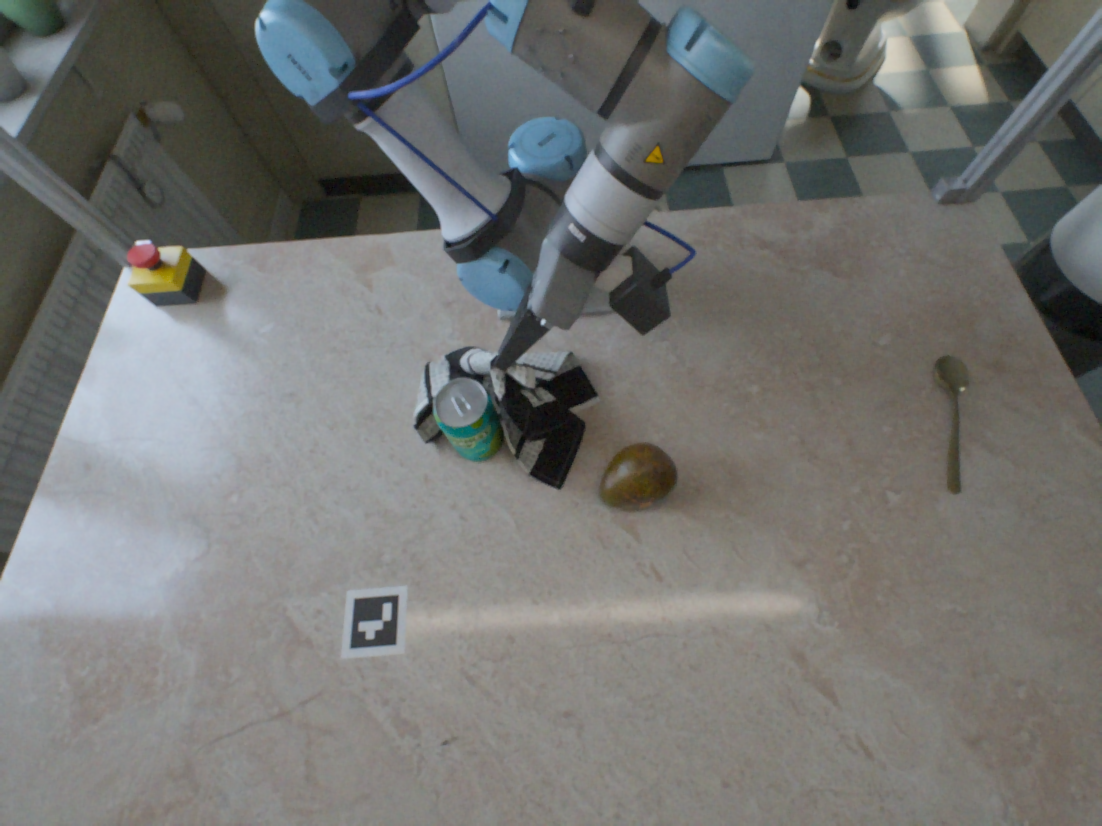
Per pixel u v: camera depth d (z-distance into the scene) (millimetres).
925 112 2070
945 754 479
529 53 310
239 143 1745
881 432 617
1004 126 672
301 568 588
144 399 697
